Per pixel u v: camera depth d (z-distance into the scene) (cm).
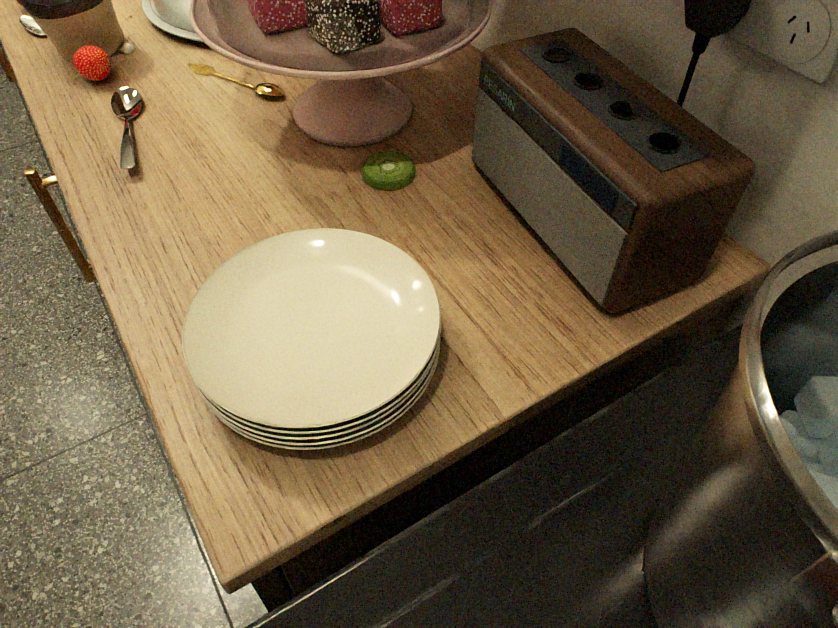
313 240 46.2
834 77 41.5
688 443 40.4
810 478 18.6
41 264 171.0
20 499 128.3
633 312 47.5
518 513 37.3
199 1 55.2
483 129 53.5
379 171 56.7
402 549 35.8
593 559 35.6
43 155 202.1
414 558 35.5
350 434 37.9
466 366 44.1
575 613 33.8
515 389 42.9
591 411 53.5
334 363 40.1
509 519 37.0
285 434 37.1
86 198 55.0
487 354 44.7
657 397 42.6
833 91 41.9
